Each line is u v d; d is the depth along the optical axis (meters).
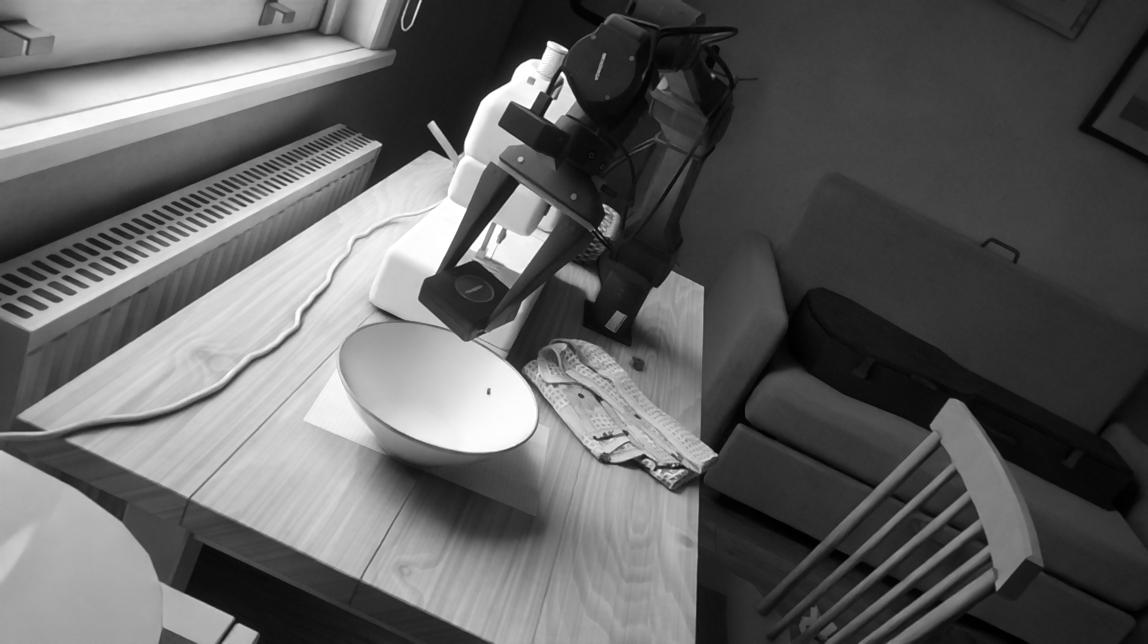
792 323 2.740
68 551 0.514
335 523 0.742
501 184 0.808
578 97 0.720
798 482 2.460
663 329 1.441
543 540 0.843
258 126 1.357
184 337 0.867
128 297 0.935
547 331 1.241
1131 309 3.061
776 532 2.590
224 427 0.782
